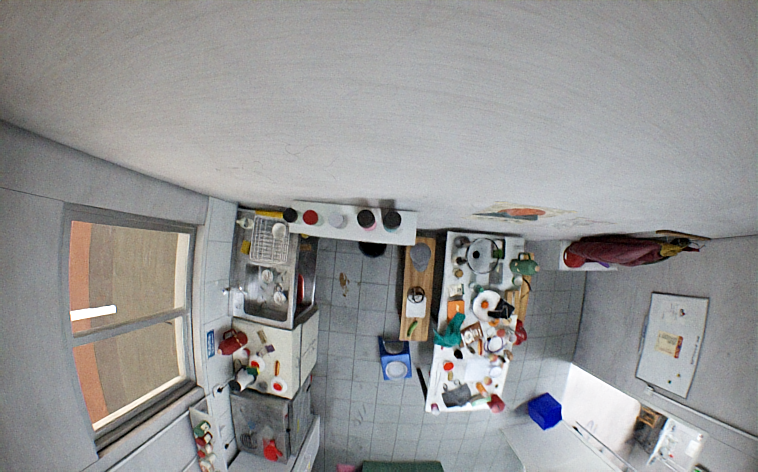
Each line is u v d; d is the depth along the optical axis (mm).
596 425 2203
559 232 1499
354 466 2214
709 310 779
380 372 2415
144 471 471
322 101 322
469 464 2206
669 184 351
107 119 304
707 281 860
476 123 339
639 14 86
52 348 292
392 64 237
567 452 1532
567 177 482
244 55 216
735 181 195
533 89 233
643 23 91
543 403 2142
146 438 598
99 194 587
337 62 238
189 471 787
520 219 1140
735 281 584
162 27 144
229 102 317
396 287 2537
